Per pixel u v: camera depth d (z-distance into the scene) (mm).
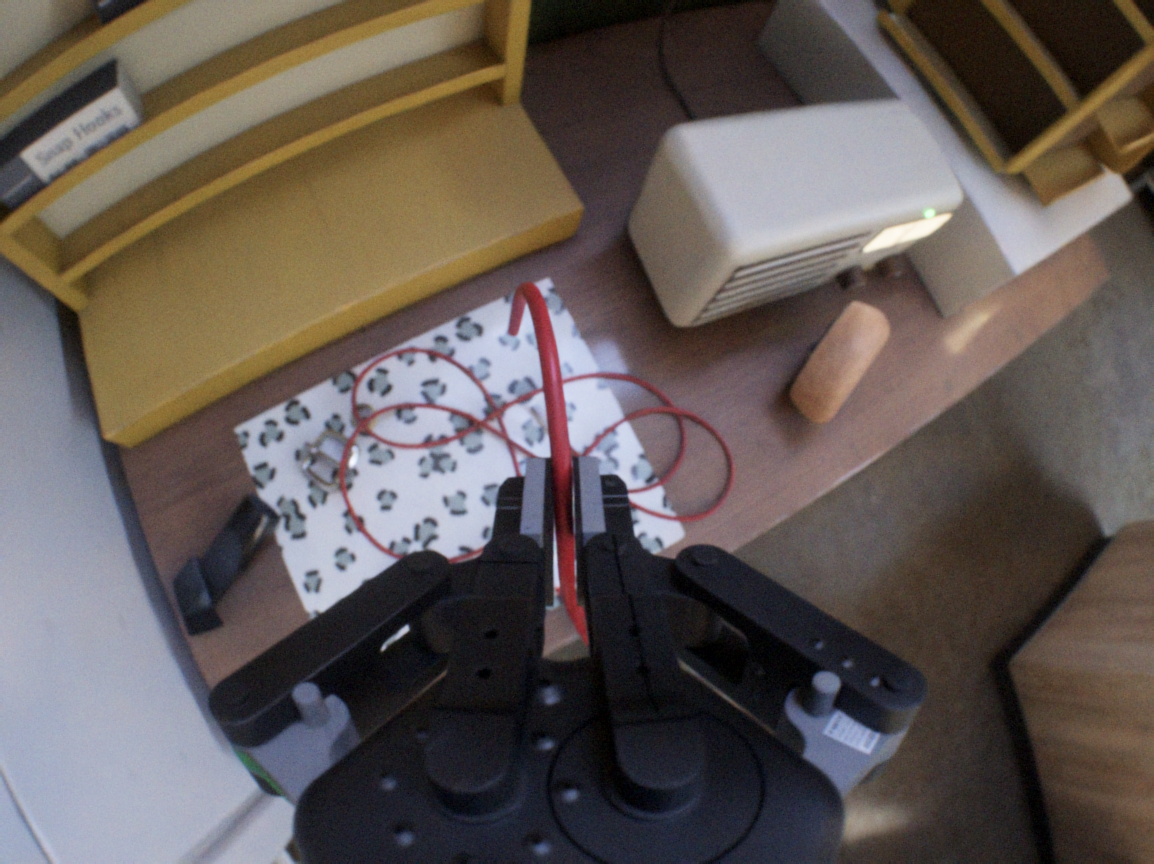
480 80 485
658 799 74
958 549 1498
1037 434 1623
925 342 609
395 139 518
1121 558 1355
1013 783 1374
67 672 300
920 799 1334
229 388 490
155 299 457
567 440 164
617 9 626
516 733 85
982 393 1614
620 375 547
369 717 113
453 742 80
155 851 277
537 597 125
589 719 93
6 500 308
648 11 651
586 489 155
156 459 477
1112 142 386
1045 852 1291
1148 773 850
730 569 125
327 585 479
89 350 438
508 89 516
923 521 1499
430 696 97
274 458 494
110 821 253
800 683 105
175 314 457
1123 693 942
